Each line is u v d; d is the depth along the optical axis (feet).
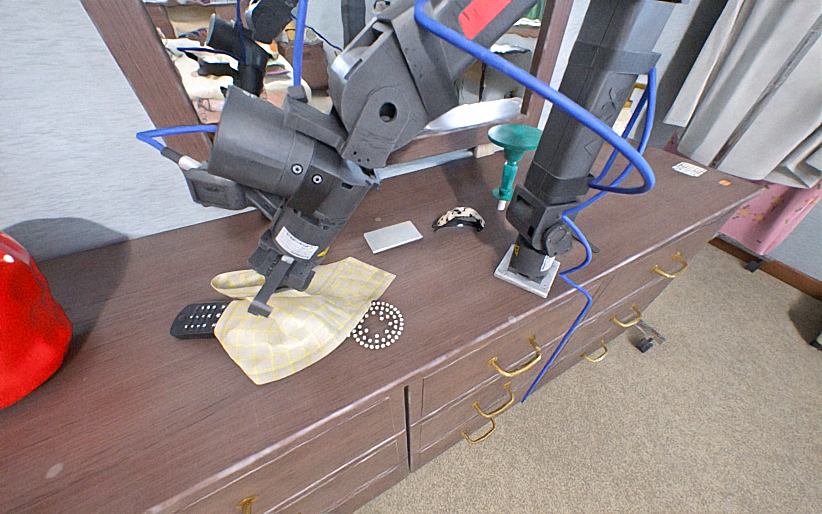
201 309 1.248
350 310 1.321
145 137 0.768
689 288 4.874
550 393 3.587
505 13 0.624
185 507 0.953
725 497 2.870
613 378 3.732
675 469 3.033
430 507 2.786
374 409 1.215
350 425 1.196
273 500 1.295
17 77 1.199
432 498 2.834
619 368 3.830
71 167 1.439
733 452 3.154
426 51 0.587
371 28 0.678
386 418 1.353
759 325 4.360
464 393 1.798
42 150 1.357
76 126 1.363
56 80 1.252
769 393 3.616
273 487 1.203
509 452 3.123
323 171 0.688
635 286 2.247
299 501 1.483
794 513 2.785
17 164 1.346
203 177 0.776
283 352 1.183
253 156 0.614
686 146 3.149
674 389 3.638
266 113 0.621
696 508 2.802
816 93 2.345
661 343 3.762
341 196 0.757
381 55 0.580
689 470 3.027
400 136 0.704
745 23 2.577
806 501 2.855
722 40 2.666
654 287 2.686
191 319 1.209
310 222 0.812
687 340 4.152
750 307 4.611
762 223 3.053
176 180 1.683
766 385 3.693
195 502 0.963
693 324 4.351
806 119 2.401
